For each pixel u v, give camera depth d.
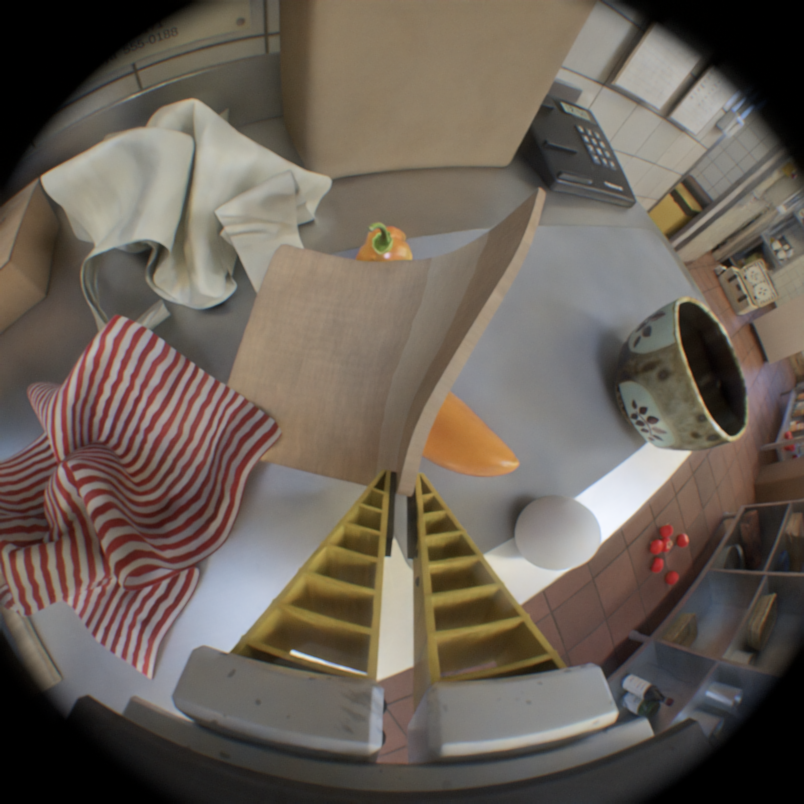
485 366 0.223
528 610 1.037
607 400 0.239
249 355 0.192
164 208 0.123
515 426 0.215
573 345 0.246
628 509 0.221
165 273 0.176
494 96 0.201
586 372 0.241
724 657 0.574
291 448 0.183
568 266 0.273
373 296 0.201
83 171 0.096
